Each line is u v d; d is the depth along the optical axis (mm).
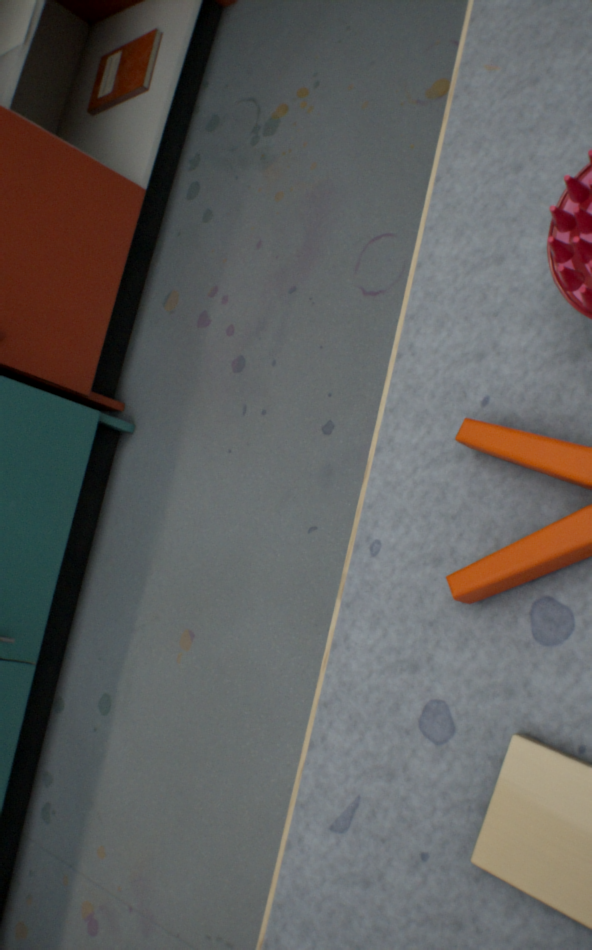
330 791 420
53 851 1903
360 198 1787
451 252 453
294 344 1804
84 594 2045
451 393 432
